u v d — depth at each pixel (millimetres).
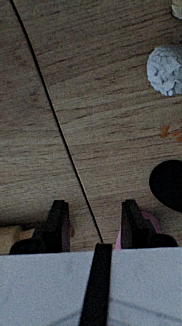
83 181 327
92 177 323
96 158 309
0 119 283
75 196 339
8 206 348
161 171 308
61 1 226
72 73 258
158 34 239
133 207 125
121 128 289
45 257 58
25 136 295
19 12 232
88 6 228
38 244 93
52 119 284
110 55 250
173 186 306
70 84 264
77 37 241
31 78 261
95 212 353
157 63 212
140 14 231
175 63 210
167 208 349
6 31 239
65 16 232
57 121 290
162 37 241
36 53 248
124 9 229
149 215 343
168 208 349
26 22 235
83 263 56
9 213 355
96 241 382
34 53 248
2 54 248
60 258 58
